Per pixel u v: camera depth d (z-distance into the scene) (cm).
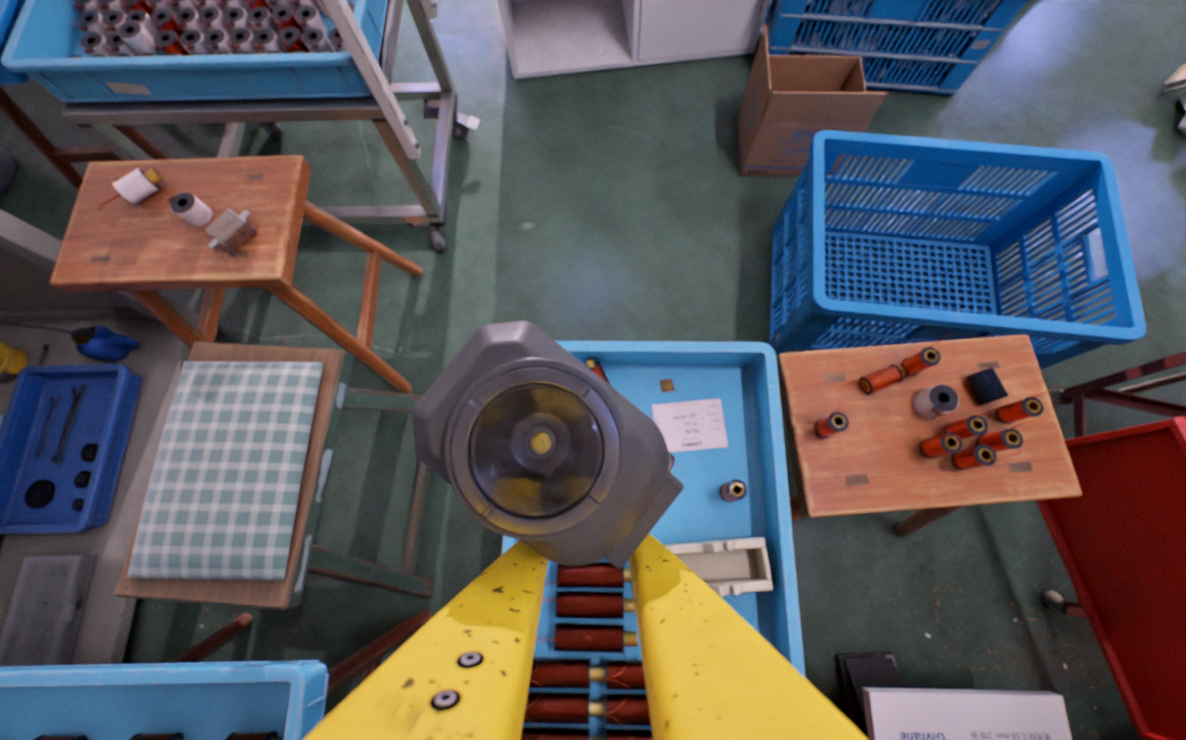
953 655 112.0
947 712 89.6
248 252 85.4
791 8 135.8
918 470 72.9
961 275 137.0
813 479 72.9
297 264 143.4
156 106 97.3
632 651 69.5
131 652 115.4
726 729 7.1
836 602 115.6
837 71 138.8
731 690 7.9
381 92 92.8
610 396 10.8
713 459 76.8
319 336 136.9
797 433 74.8
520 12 166.4
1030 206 123.0
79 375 122.0
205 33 99.8
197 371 83.5
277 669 59.9
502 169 151.4
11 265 105.7
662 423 78.4
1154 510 83.0
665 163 150.9
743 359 77.6
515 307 138.3
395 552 120.5
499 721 7.4
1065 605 109.6
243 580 76.0
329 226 106.8
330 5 77.5
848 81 140.7
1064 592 115.3
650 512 12.4
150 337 128.0
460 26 168.1
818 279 100.6
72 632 108.5
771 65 137.6
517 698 8.2
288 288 93.9
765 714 7.4
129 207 88.5
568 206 147.2
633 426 11.5
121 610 109.6
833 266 140.1
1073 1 166.1
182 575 74.8
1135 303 97.9
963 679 110.7
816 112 125.8
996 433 69.6
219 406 80.9
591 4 166.8
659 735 7.9
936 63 146.5
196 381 82.7
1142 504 84.6
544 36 163.2
